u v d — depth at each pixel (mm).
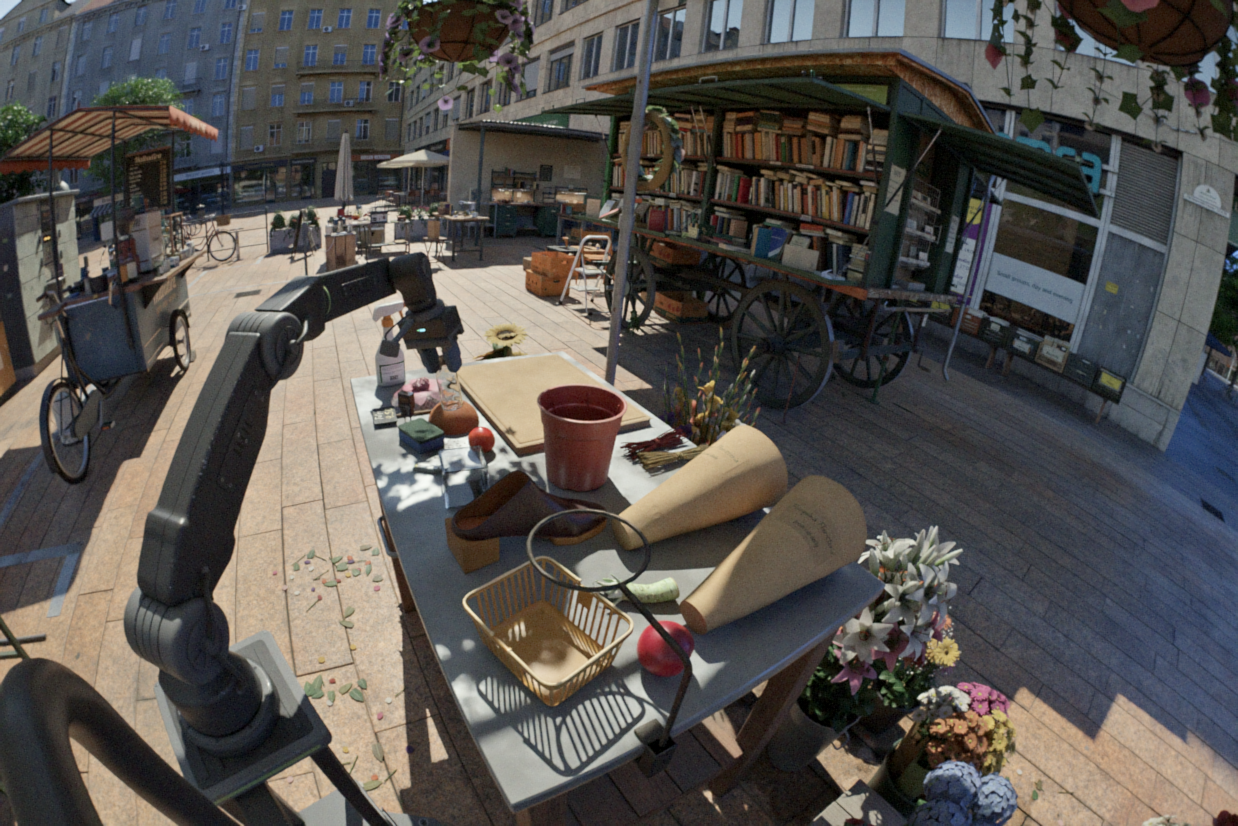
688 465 856
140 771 126
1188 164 2921
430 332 777
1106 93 3615
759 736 958
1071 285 5193
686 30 10059
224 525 385
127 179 2626
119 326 2170
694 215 3892
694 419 1489
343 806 631
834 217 2845
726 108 3366
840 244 2855
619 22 12057
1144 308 4241
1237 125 192
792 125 2918
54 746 52
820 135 2787
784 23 7989
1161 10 161
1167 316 3834
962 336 6737
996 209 5895
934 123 2195
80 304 1848
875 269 2775
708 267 5572
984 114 2533
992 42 377
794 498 745
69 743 62
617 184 4732
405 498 840
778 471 844
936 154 2978
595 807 856
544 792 423
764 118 3096
